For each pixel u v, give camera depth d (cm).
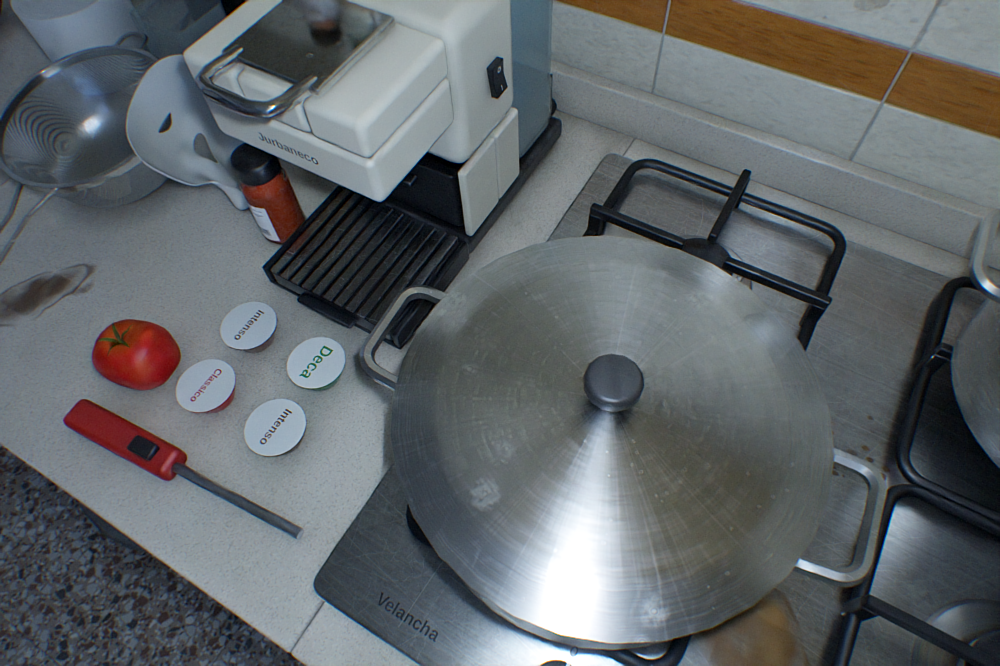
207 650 128.4
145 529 50.4
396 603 46.4
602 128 71.2
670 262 44.6
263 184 57.3
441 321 42.9
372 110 39.3
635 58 64.9
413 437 38.7
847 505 48.8
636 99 66.2
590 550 34.7
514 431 38.2
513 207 65.9
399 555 48.1
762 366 40.0
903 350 55.4
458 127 49.7
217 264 63.4
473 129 51.2
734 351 40.5
